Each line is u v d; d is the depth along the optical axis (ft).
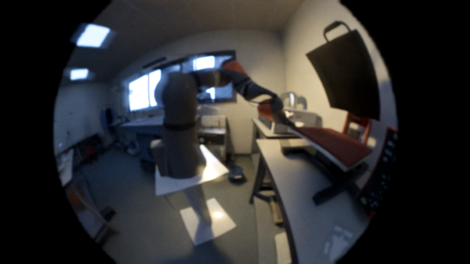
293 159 1.410
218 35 4.044
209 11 2.199
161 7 1.105
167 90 0.873
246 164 5.421
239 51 4.285
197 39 4.200
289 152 1.506
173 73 0.900
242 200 3.114
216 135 4.417
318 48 0.654
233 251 1.206
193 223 2.081
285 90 4.708
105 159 3.946
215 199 3.198
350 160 0.342
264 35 3.729
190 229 1.842
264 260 0.609
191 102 1.057
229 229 1.948
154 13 1.276
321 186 0.705
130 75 5.165
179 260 0.692
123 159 4.777
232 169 4.583
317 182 0.794
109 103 5.987
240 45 4.181
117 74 5.115
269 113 1.713
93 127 3.837
